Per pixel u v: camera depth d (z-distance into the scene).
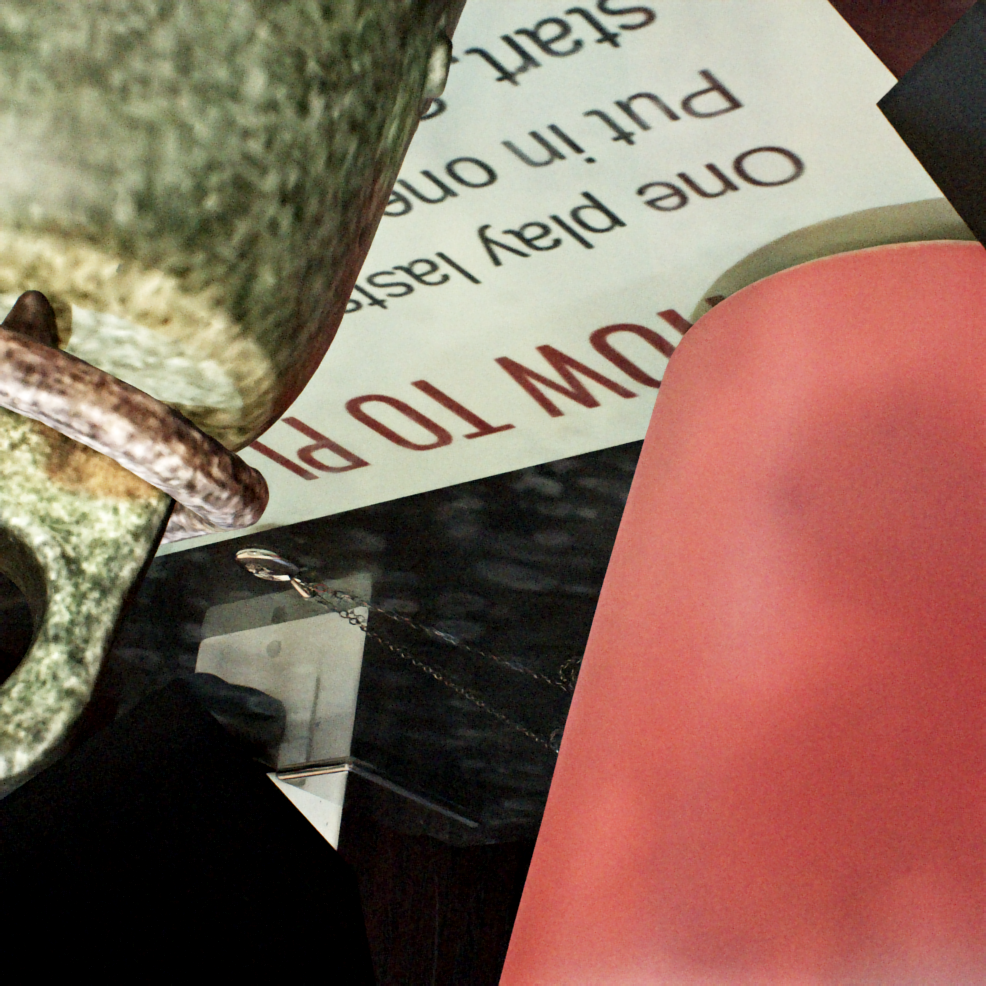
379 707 0.438
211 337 0.108
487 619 0.385
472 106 0.236
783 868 0.198
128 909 0.060
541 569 0.361
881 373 0.230
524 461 0.321
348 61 0.113
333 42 0.112
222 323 0.108
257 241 0.108
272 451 0.326
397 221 0.261
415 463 0.325
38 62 0.102
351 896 0.074
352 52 0.113
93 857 0.061
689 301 0.272
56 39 0.103
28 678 0.105
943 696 0.204
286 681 0.429
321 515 0.347
